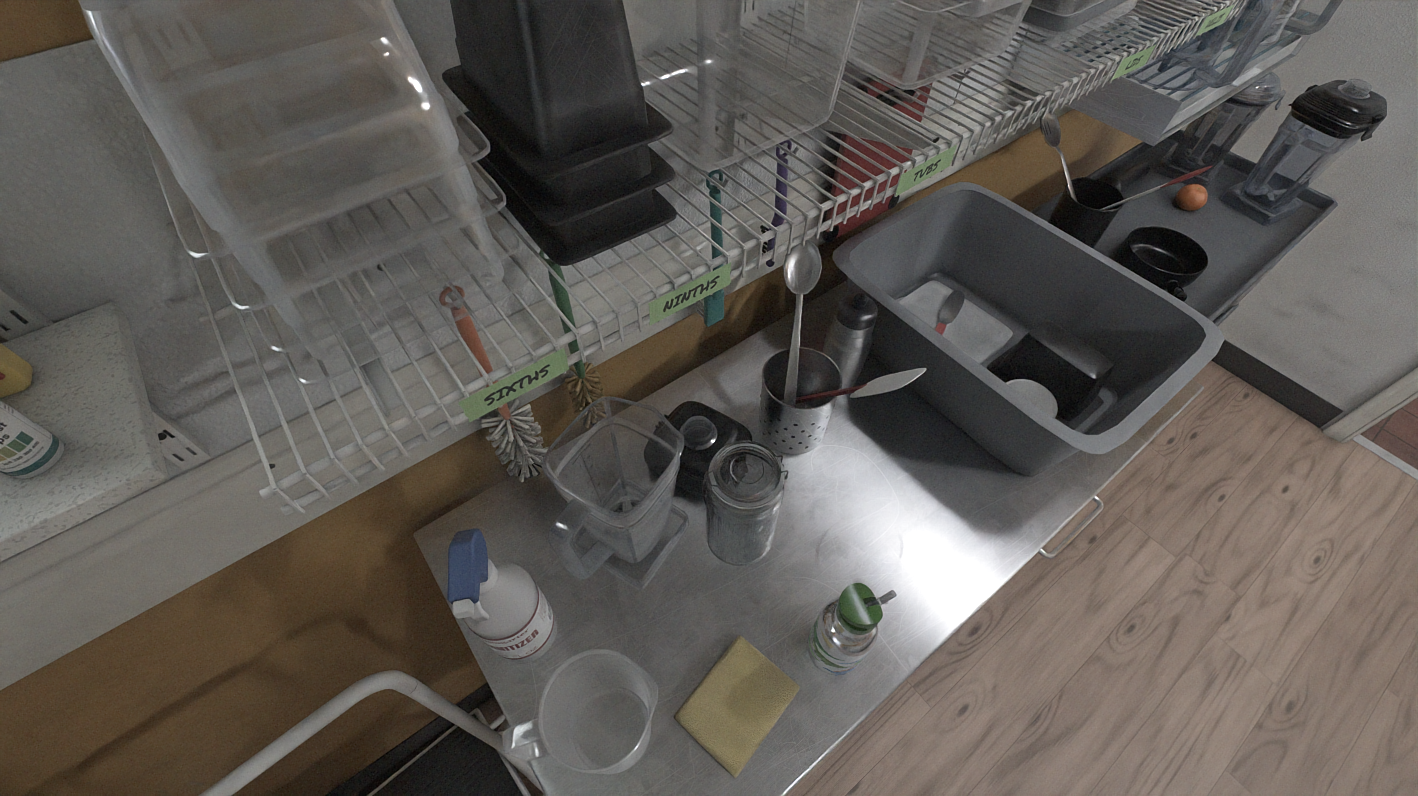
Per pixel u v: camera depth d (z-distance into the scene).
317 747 1.185
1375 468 1.975
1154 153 1.586
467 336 0.660
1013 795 1.438
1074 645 1.644
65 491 0.372
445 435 0.806
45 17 0.368
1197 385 1.053
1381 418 1.912
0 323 0.450
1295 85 1.703
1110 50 0.641
